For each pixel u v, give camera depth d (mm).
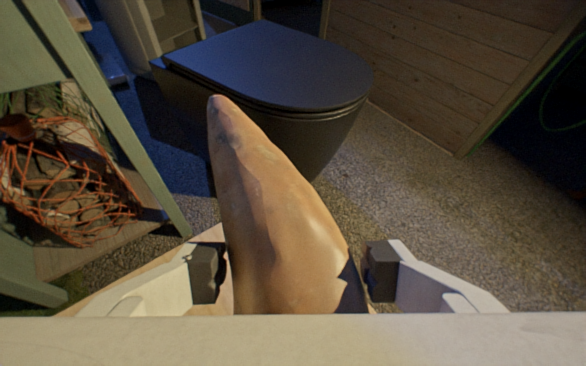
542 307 996
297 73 797
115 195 843
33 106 867
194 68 773
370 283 89
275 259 84
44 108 877
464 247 1148
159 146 1445
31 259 853
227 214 98
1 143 1067
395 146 1589
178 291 80
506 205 1331
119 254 1020
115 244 921
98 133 1038
